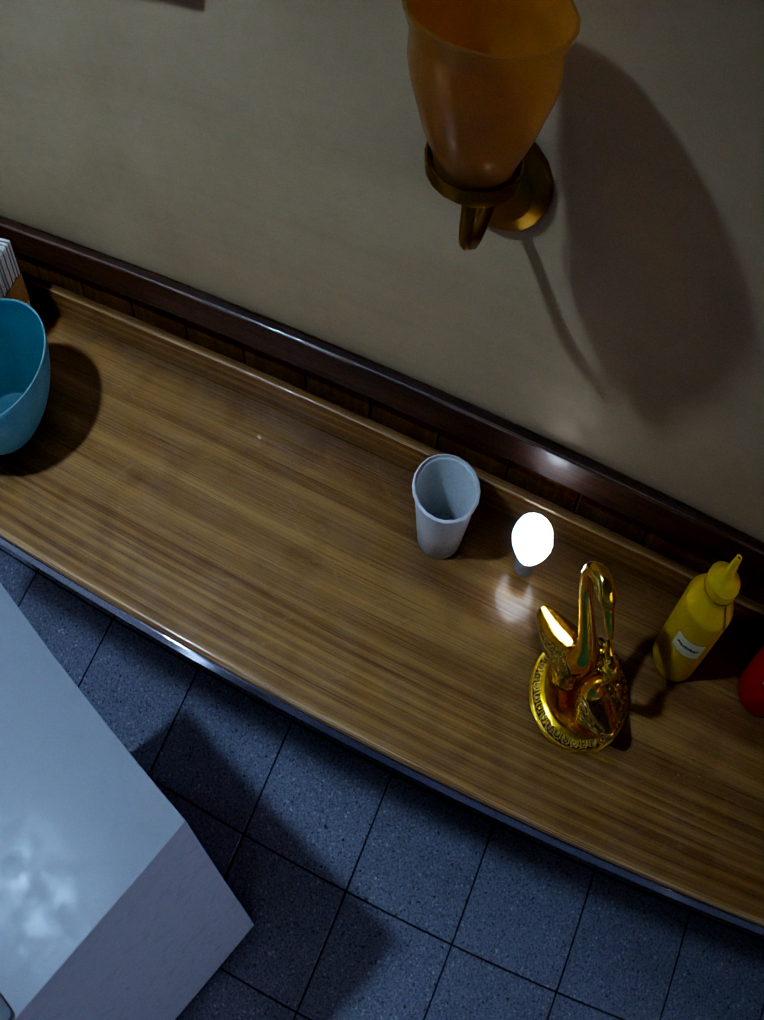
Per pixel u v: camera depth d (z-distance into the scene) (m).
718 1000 1.681
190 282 1.040
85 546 1.013
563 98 0.638
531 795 0.885
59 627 2.093
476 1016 1.689
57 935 0.967
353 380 1.012
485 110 0.503
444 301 0.872
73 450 1.077
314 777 1.938
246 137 0.825
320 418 1.075
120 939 1.080
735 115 0.571
